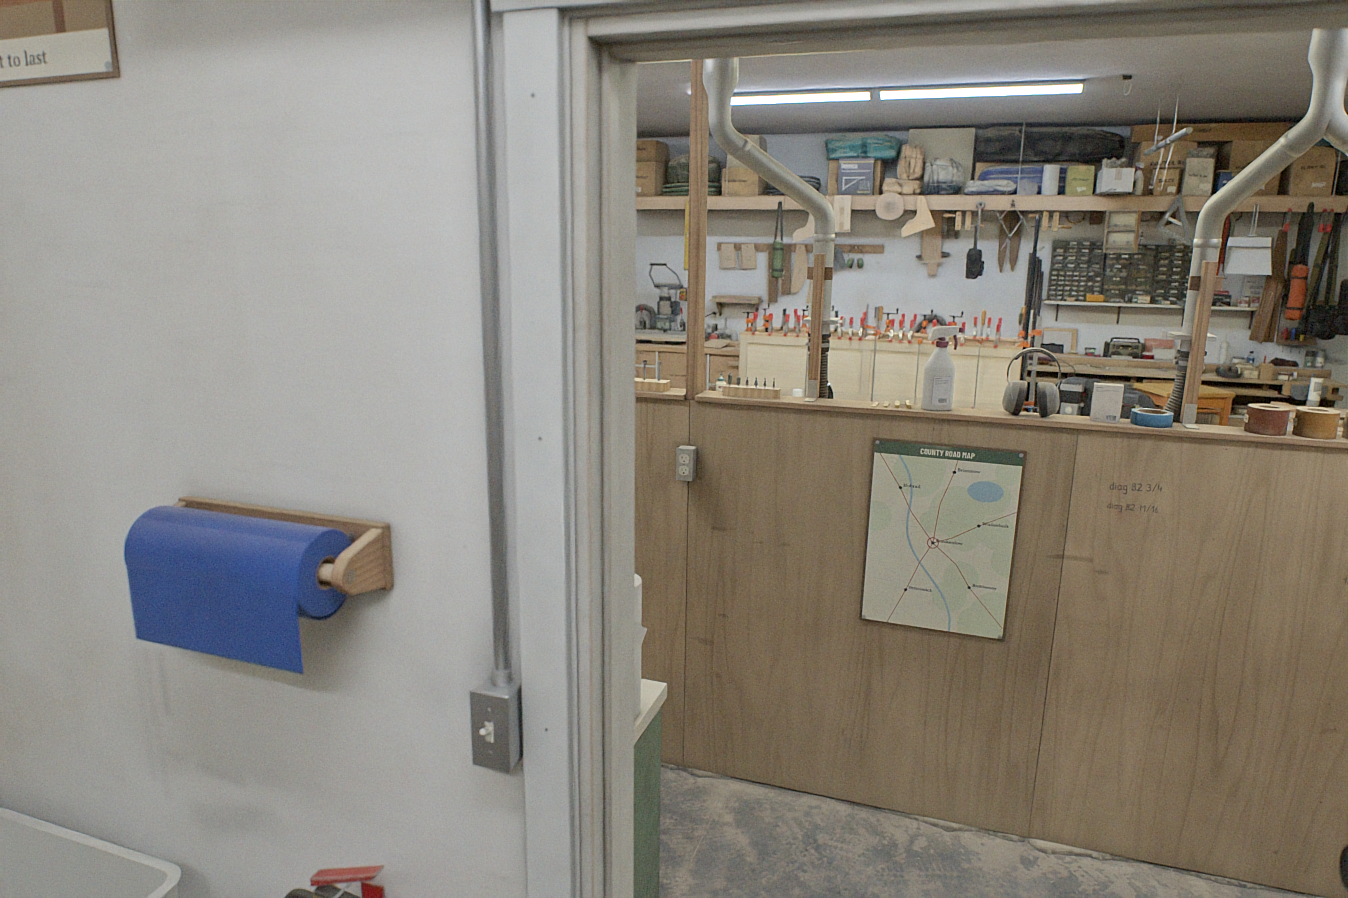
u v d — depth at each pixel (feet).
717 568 9.529
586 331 3.271
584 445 3.373
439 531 3.680
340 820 4.236
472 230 3.335
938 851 8.832
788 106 21.070
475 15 3.074
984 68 16.188
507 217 3.276
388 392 3.617
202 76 3.593
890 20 2.764
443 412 3.549
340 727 4.105
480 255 3.269
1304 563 7.661
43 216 4.048
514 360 3.329
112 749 4.698
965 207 23.340
